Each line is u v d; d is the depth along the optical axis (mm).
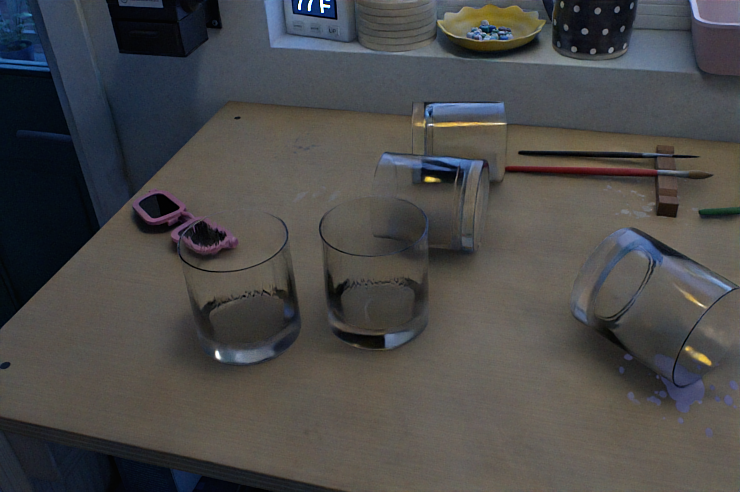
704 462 494
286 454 516
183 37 850
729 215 724
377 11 876
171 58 986
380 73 915
